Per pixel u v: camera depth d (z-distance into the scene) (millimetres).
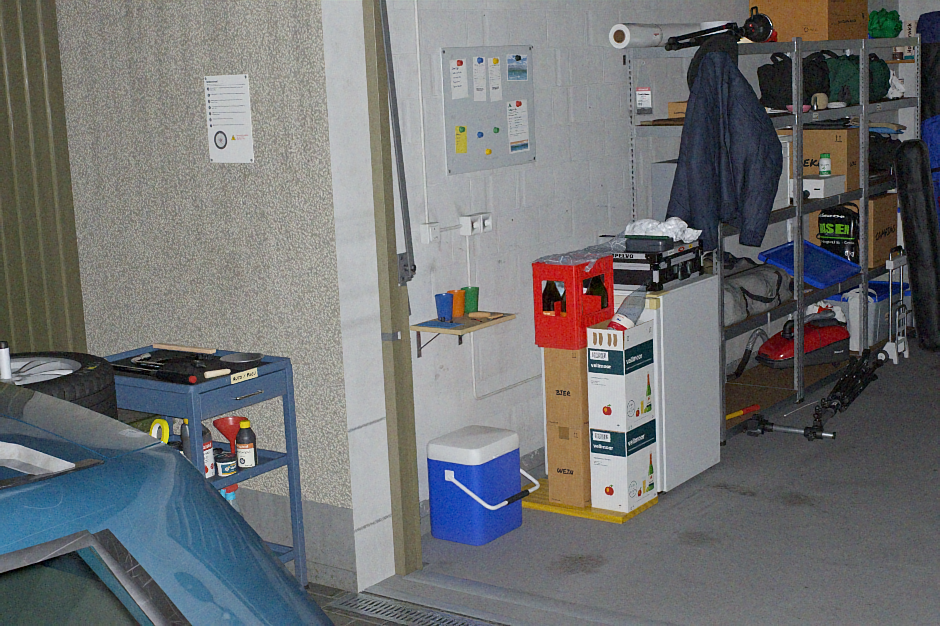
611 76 6352
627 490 5483
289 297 4820
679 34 6498
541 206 5957
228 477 4622
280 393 4756
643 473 5581
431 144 5316
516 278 5841
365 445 4850
